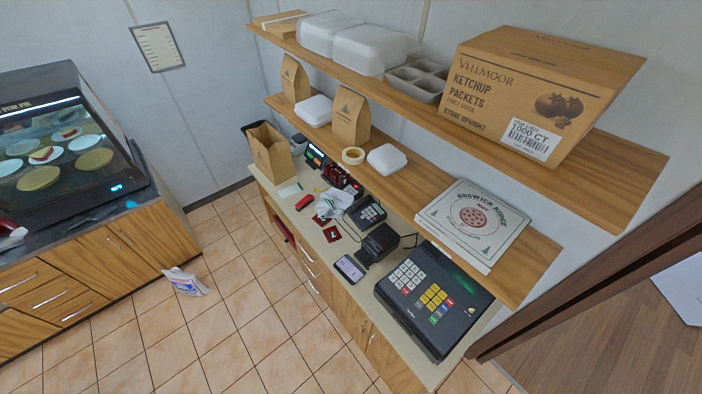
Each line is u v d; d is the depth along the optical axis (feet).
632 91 2.248
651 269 2.792
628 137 2.398
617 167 2.142
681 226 2.350
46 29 5.118
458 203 3.586
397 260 4.943
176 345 6.624
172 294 7.503
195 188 9.155
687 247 2.493
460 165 4.003
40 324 6.069
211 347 6.592
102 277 6.369
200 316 7.094
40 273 5.441
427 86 3.001
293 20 4.659
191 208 9.500
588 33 2.297
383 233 4.859
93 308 6.706
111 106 6.420
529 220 3.386
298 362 6.363
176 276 6.779
